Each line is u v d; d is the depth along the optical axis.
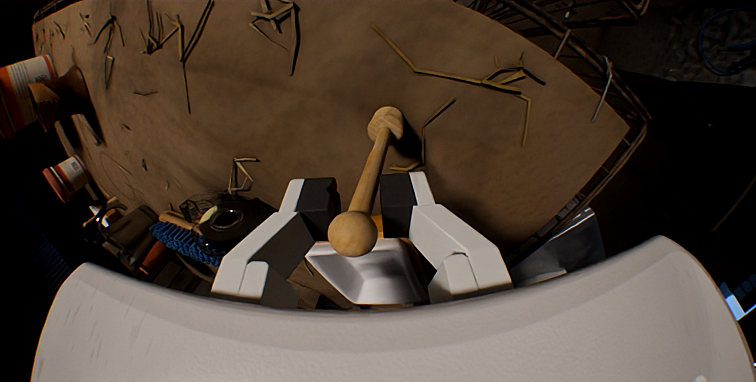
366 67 0.115
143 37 0.097
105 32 0.084
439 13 0.089
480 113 0.123
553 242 0.337
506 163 0.141
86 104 0.136
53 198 0.899
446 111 0.126
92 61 0.103
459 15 0.088
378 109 0.132
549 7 0.482
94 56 0.099
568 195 0.149
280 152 0.162
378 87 0.122
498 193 0.159
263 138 0.155
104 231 0.184
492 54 0.099
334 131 0.145
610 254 1.315
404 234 0.066
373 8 0.092
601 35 0.471
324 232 0.064
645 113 0.096
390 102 0.128
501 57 0.099
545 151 0.130
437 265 0.057
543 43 0.584
